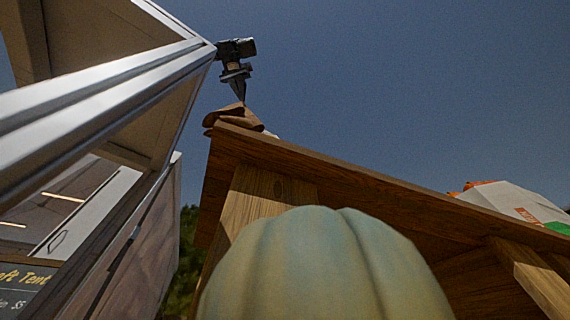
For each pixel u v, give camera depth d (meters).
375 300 0.100
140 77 0.181
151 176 0.528
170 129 0.434
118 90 0.155
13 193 0.100
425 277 0.117
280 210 0.437
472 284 0.808
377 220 0.162
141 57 0.201
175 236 3.969
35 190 0.113
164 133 0.443
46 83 0.124
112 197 1.879
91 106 0.132
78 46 0.354
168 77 0.210
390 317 0.096
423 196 0.583
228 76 0.598
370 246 0.127
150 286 3.365
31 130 0.102
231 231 0.357
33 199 4.745
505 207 1.115
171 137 0.451
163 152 0.486
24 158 0.094
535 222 1.014
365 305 0.096
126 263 1.982
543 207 1.075
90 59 0.370
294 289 0.104
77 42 0.350
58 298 0.303
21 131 0.100
